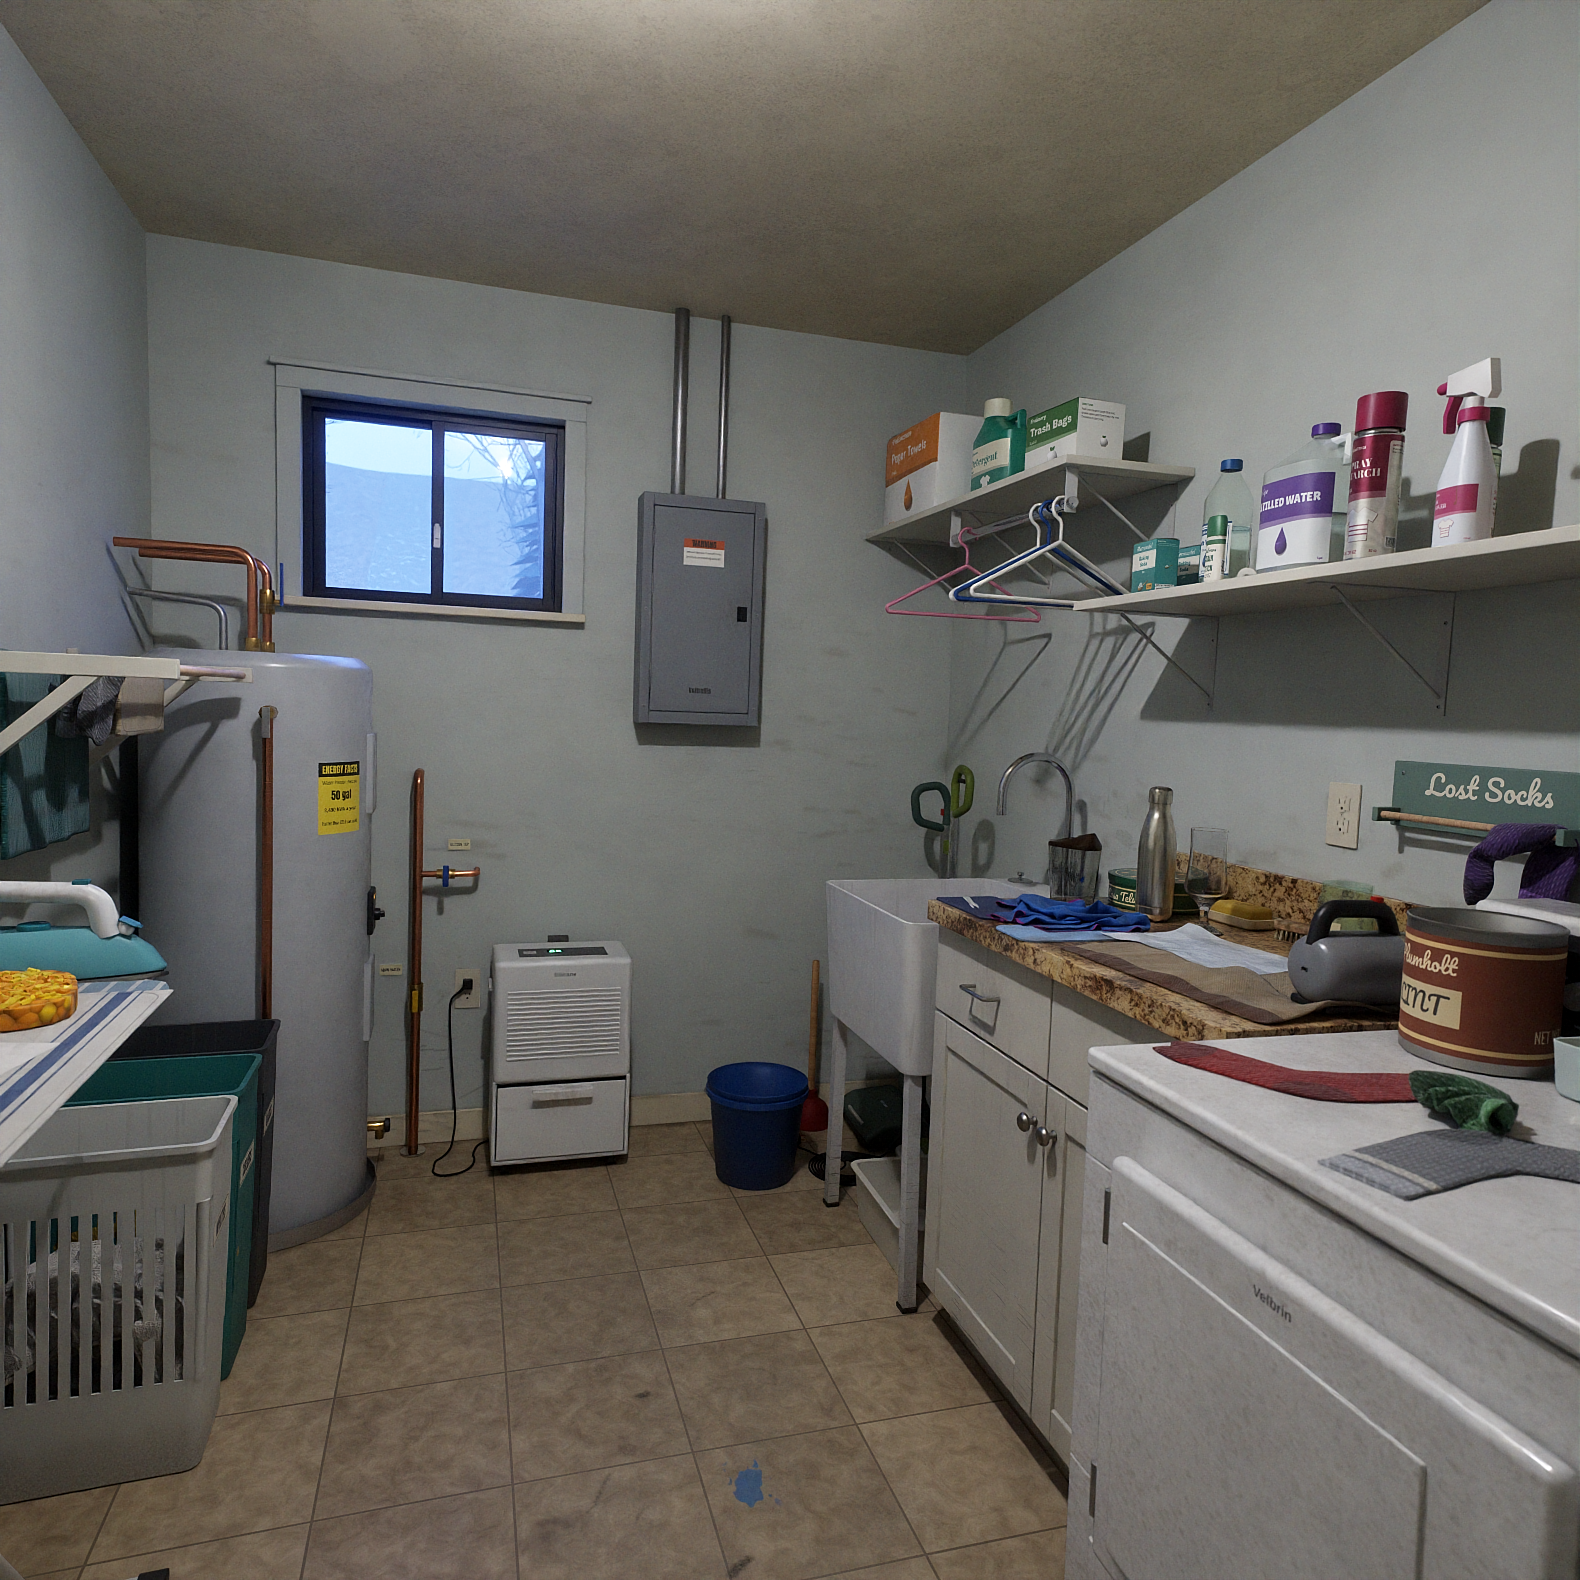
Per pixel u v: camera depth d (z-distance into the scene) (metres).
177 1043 2.373
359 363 2.923
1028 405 3.050
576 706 3.162
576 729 3.168
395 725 3.023
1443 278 1.779
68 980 1.354
